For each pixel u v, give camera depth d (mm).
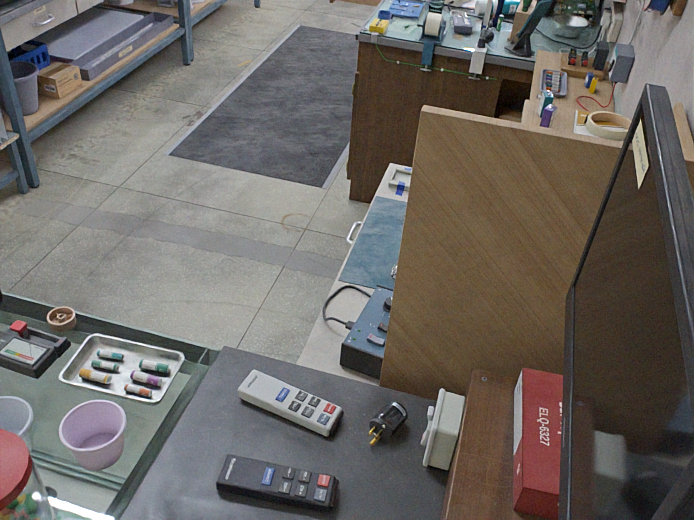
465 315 1012
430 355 1082
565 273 917
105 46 3619
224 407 1006
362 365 1218
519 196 866
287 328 2446
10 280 2548
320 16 5086
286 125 3671
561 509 582
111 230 2833
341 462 945
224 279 2636
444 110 837
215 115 3708
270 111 3790
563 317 963
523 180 851
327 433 969
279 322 2468
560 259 906
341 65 4373
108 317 2429
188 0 4041
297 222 2969
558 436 820
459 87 2669
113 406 923
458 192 888
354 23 5016
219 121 3657
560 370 1024
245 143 3486
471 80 2639
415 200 914
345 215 3037
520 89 2954
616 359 524
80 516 1033
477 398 924
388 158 2952
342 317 1351
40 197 2986
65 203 2963
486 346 1037
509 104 3008
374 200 1691
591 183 828
